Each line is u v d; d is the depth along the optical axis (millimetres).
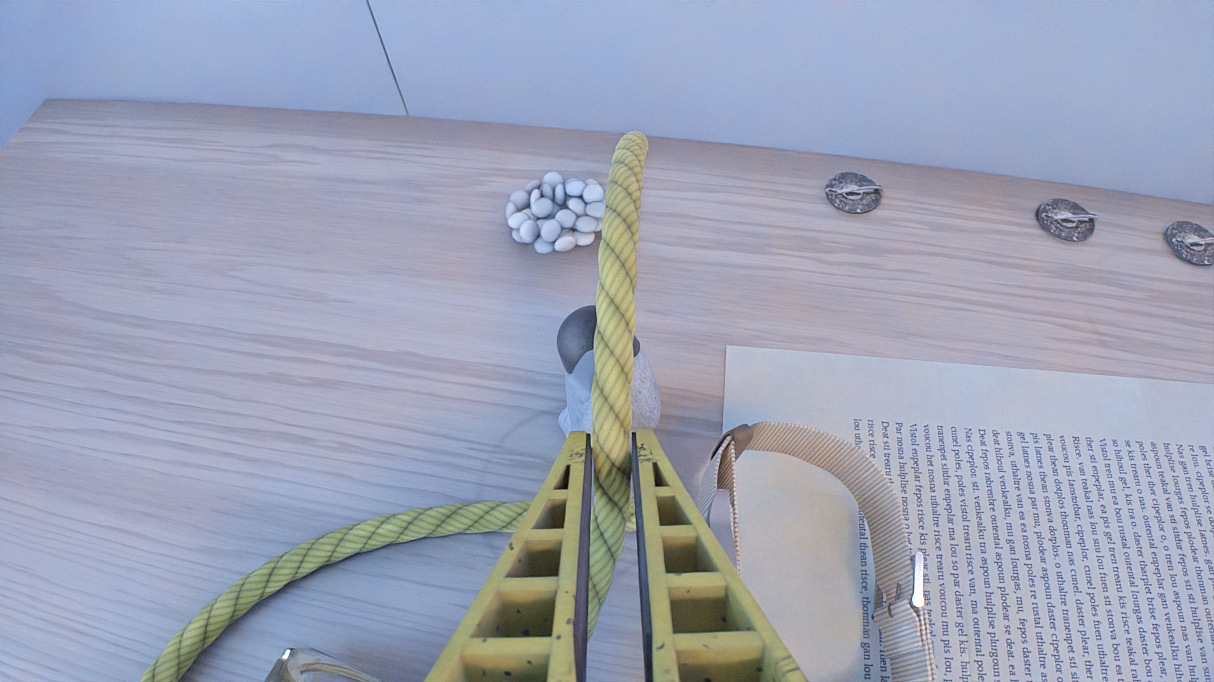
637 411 196
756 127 295
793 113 285
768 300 259
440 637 202
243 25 298
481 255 278
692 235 277
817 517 214
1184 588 193
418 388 247
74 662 201
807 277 263
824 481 220
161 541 222
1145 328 243
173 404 250
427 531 211
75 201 313
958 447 223
